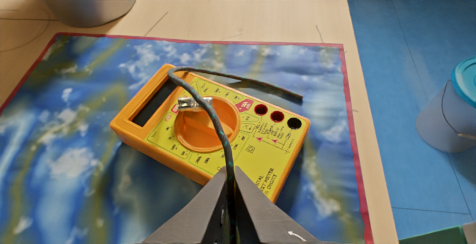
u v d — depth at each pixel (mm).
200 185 175
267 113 174
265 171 152
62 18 266
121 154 190
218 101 183
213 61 237
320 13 268
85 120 208
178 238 70
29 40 266
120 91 222
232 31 259
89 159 189
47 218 167
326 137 190
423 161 1016
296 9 273
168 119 175
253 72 227
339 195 168
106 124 205
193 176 164
